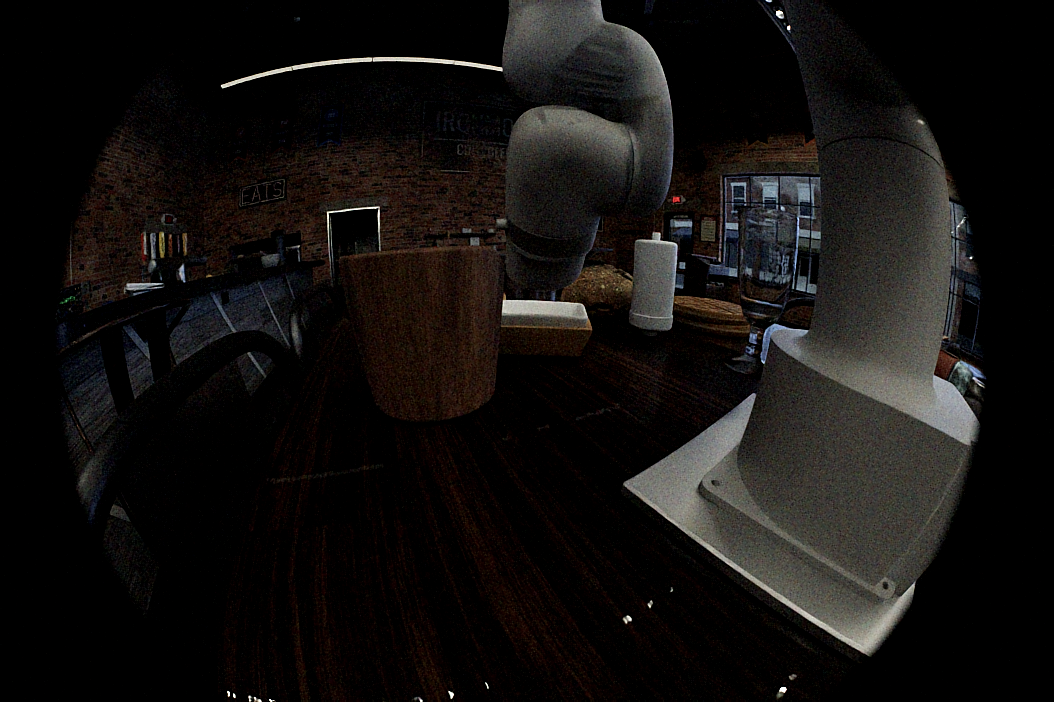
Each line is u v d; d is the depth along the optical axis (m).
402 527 0.121
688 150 5.372
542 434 0.199
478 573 0.101
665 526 0.115
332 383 0.267
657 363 0.320
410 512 0.130
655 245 0.363
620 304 0.478
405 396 0.193
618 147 0.161
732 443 0.159
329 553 0.098
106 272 1.122
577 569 0.102
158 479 0.075
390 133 5.055
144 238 0.852
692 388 0.258
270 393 2.074
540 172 0.169
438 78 4.966
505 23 3.384
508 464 0.170
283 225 4.694
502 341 0.332
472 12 2.991
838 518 0.061
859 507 0.053
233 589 0.061
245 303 1.806
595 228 0.224
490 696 0.051
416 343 0.178
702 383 0.267
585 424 0.210
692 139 5.167
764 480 0.102
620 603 0.084
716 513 0.110
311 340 3.588
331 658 0.053
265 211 4.400
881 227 0.050
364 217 7.952
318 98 4.025
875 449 0.051
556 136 0.152
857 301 0.069
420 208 5.902
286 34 2.101
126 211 1.294
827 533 0.064
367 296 0.167
